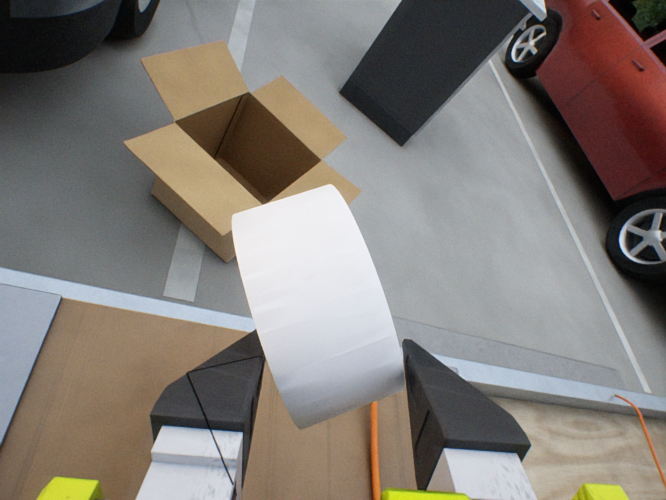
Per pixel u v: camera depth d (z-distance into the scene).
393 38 1.764
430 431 0.125
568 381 0.840
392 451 0.316
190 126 1.005
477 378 0.693
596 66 3.347
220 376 0.124
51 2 0.725
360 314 0.140
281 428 0.279
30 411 0.211
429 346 1.281
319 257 0.144
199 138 1.104
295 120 1.168
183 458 0.100
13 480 0.194
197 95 0.982
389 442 0.319
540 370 1.540
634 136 2.927
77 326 0.244
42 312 0.236
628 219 2.836
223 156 1.330
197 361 0.272
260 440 0.267
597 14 3.453
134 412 0.237
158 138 0.869
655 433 1.040
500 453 0.112
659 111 2.826
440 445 0.114
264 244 0.149
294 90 1.219
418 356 0.155
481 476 0.105
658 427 1.065
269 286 0.140
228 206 0.873
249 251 0.147
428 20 1.667
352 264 0.143
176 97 0.932
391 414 0.334
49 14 0.740
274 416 0.281
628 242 2.862
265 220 0.159
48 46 0.803
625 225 2.851
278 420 0.281
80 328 0.245
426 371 0.144
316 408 0.150
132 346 0.255
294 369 0.139
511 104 3.653
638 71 3.036
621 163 2.969
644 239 2.730
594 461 0.840
